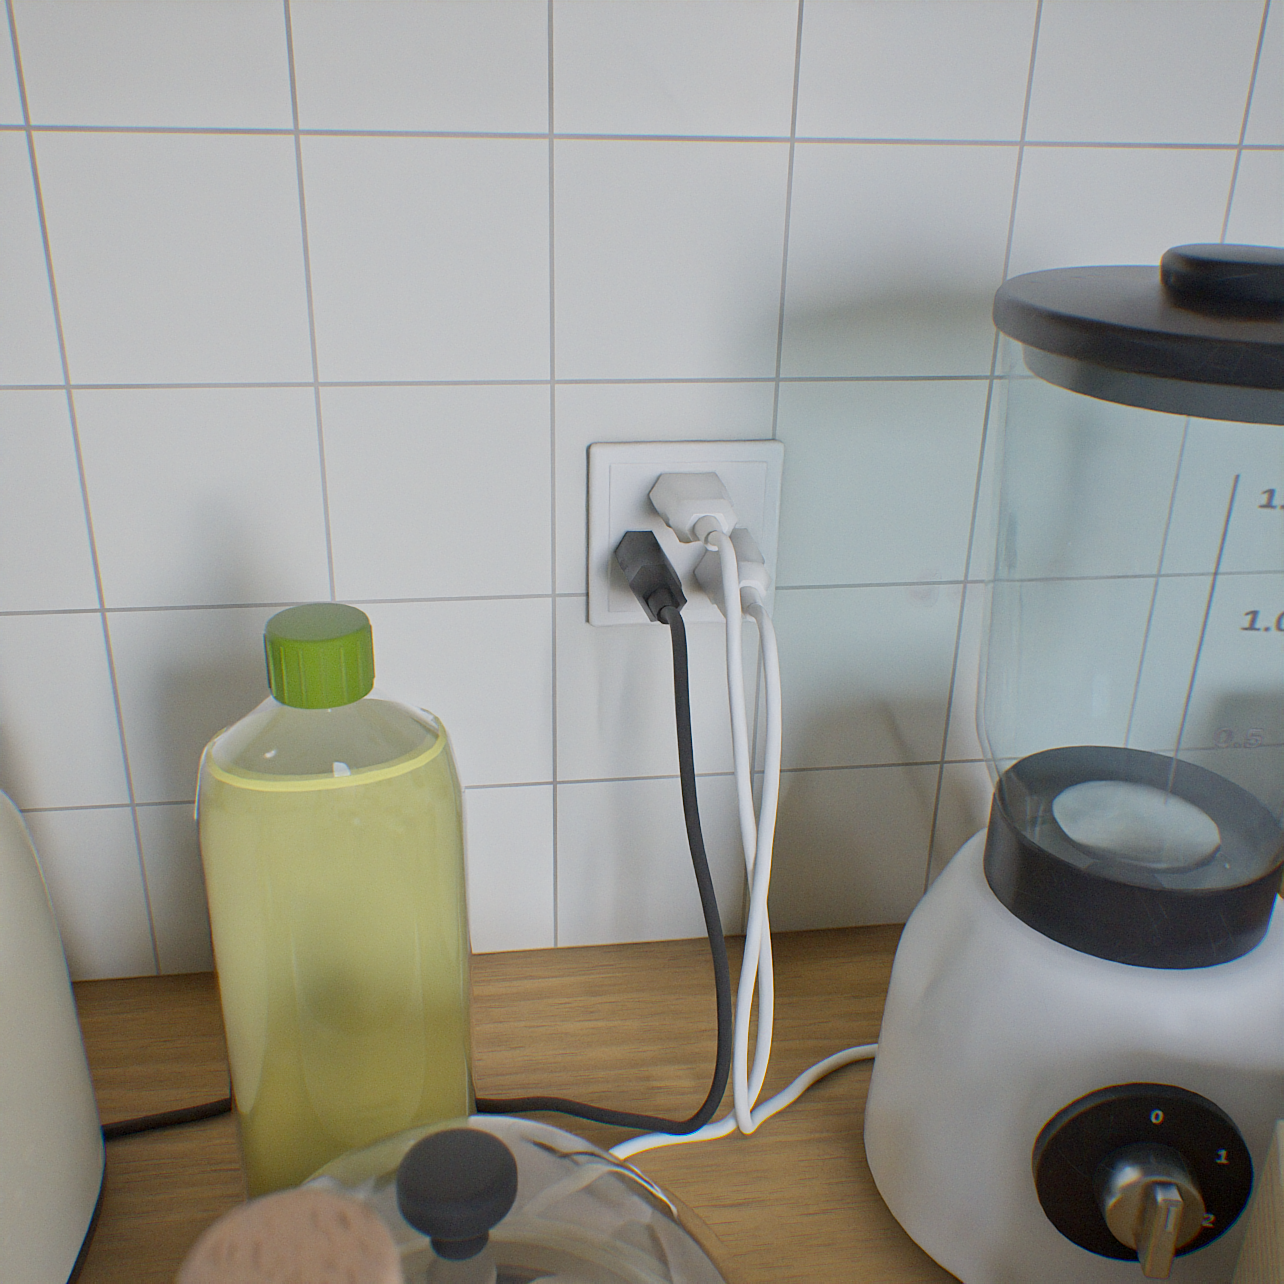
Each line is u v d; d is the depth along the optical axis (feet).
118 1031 2.081
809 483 2.015
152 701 2.005
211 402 1.839
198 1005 2.141
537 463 1.942
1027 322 1.304
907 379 1.971
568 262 1.832
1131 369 1.212
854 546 2.069
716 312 1.890
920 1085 1.648
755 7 1.735
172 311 1.784
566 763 2.151
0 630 1.927
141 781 2.056
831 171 1.834
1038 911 1.546
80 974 2.180
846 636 2.131
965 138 1.842
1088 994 1.492
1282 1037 1.513
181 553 1.919
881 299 1.917
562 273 1.837
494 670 2.066
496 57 1.715
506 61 1.719
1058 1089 1.500
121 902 2.137
